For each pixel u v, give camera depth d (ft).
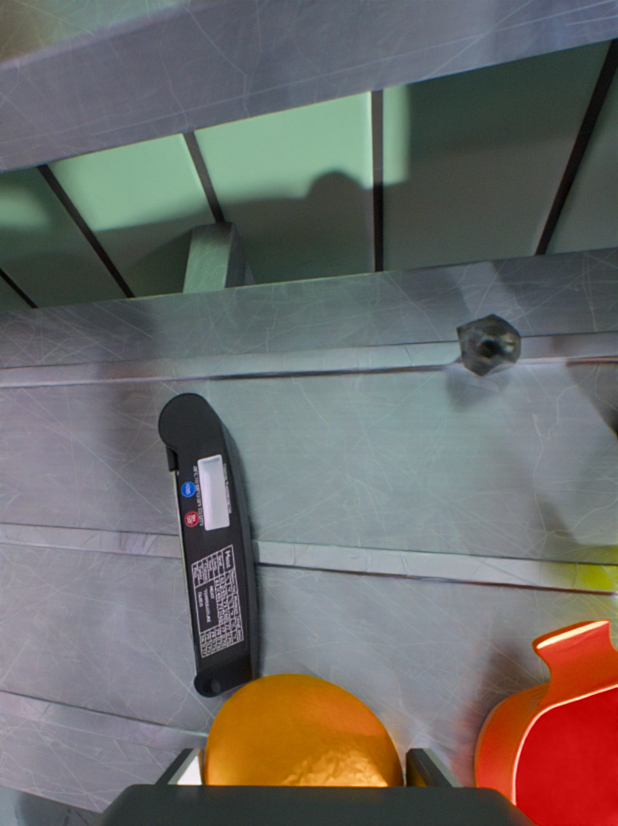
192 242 1.028
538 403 0.709
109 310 0.964
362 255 1.040
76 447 0.954
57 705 0.895
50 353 0.999
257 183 0.913
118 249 1.122
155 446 0.899
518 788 0.656
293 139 0.826
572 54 0.666
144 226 1.049
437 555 0.720
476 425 0.732
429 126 0.778
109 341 0.956
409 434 0.760
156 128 0.676
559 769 0.646
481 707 0.690
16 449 1.000
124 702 0.864
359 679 0.745
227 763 0.553
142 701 0.854
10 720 0.935
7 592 0.969
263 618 0.802
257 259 1.090
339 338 0.812
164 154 0.886
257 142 0.839
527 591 0.688
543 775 0.650
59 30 0.596
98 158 0.911
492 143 0.790
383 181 0.880
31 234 1.114
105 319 0.965
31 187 0.992
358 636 0.752
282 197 0.934
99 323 0.968
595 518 0.672
